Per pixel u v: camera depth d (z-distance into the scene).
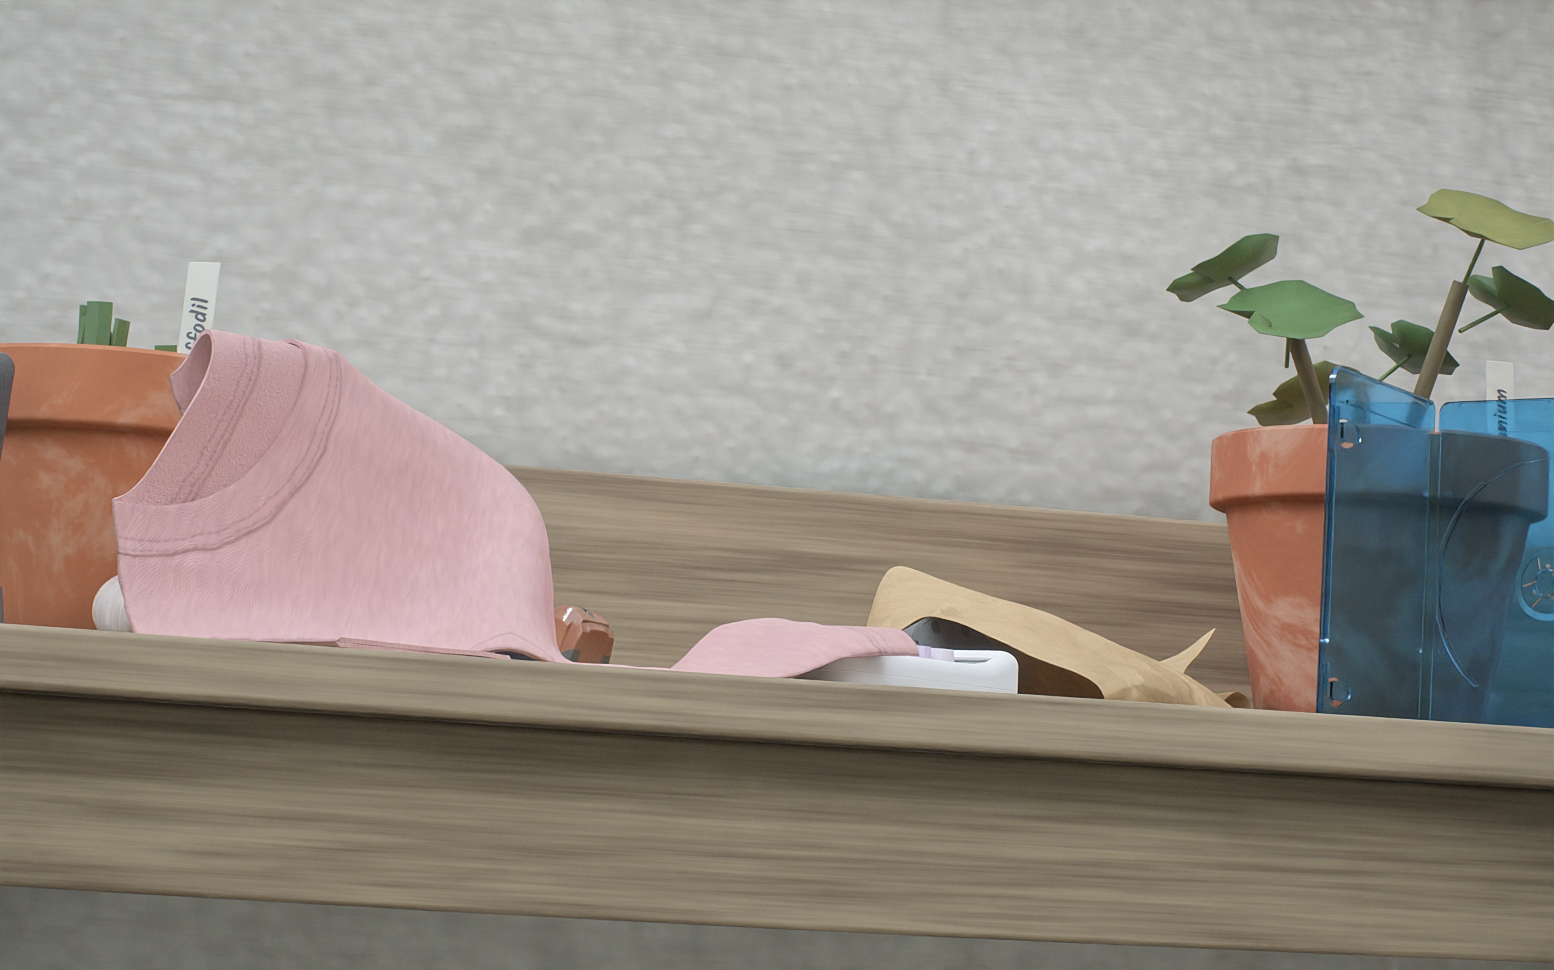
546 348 2.026
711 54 2.062
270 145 1.995
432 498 1.617
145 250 1.973
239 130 1.991
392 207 2.010
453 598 1.567
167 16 1.985
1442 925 1.564
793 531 2.025
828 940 2.042
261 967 1.961
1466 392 2.166
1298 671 1.897
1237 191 2.138
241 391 1.550
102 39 1.975
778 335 2.060
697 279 2.051
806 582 2.025
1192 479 2.117
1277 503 1.898
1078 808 1.526
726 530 2.015
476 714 1.437
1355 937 1.553
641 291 2.042
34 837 1.416
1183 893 1.535
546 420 2.023
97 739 1.425
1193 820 1.538
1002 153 2.102
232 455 1.554
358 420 1.597
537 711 1.442
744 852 1.488
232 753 1.439
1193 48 2.137
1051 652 1.823
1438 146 2.173
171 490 1.544
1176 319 2.122
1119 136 2.121
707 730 1.460
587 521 1.996
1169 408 2.117
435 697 1.432
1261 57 2.148
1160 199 2.125
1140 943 1.529
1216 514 2.119
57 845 1.418
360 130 2.008
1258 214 2.140
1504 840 1.574
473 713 1.436
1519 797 1.578
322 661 1.422
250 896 1.437
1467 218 1.935
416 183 2.014
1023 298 2.099
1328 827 1.554
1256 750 1.518
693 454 2.043
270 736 1.443
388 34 2.016
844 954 2.044
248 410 1.554
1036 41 2.112
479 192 2.023
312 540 1.567
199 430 1.543
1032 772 1.522
